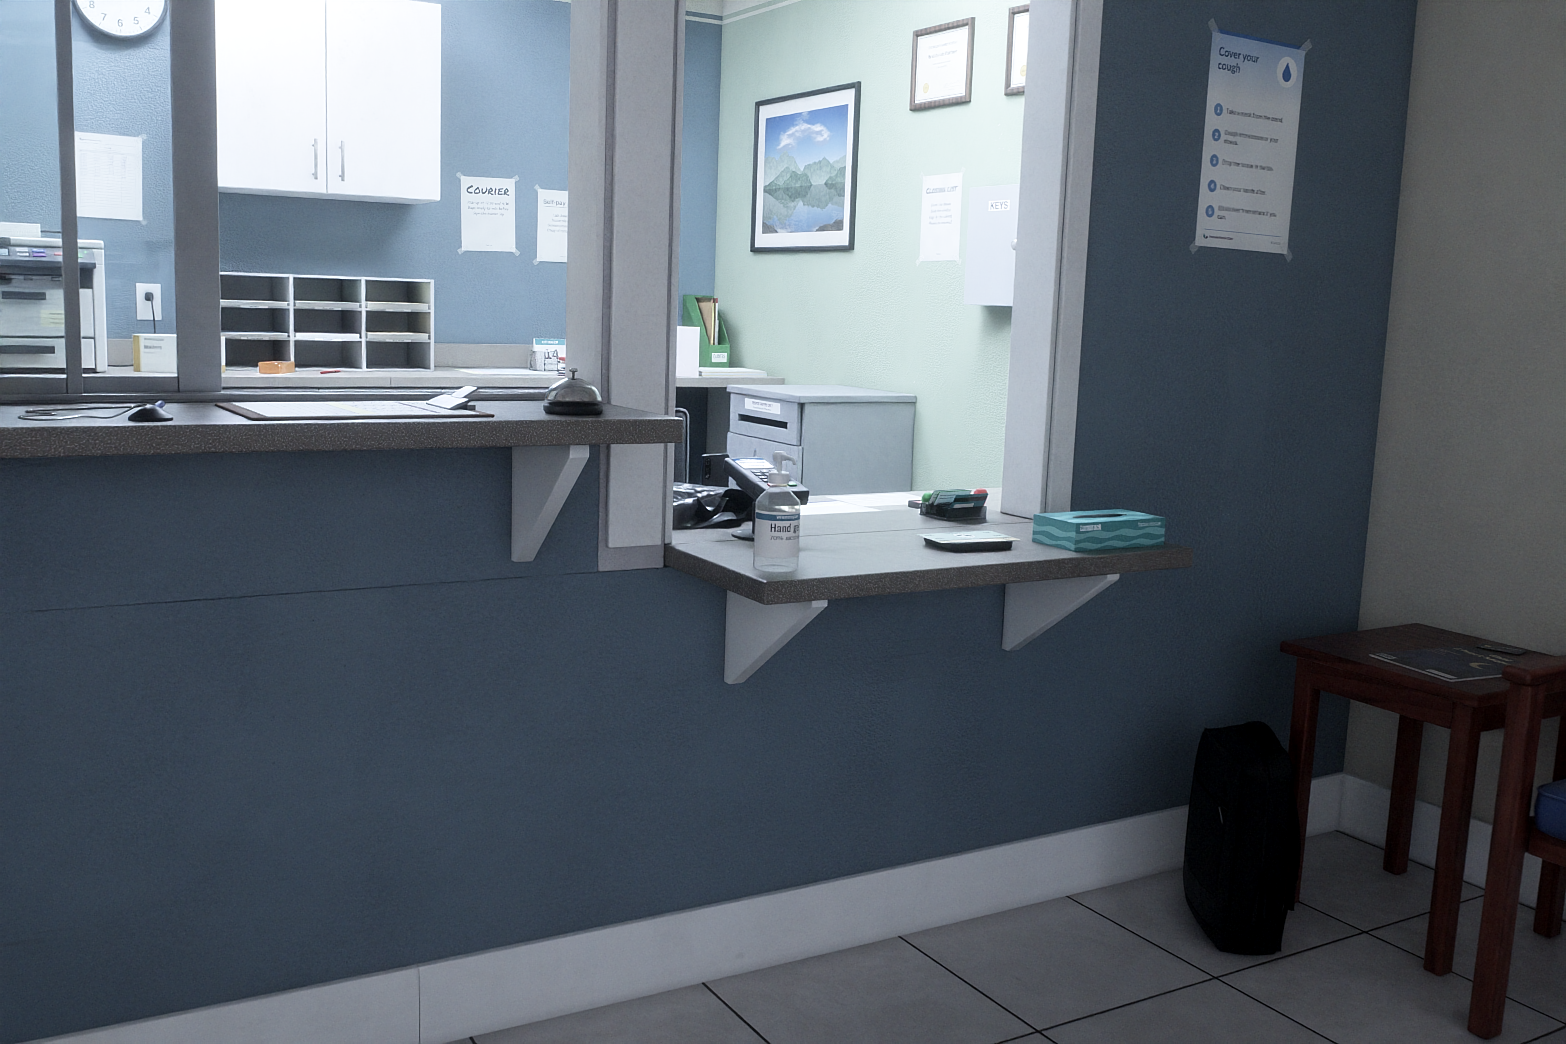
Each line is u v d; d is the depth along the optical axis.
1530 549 2.994
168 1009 2.090
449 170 5.422
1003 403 4.466
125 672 1.991
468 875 2.304
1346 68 3.072
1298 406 3.152
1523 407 2.993
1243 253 2.994
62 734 1.961
